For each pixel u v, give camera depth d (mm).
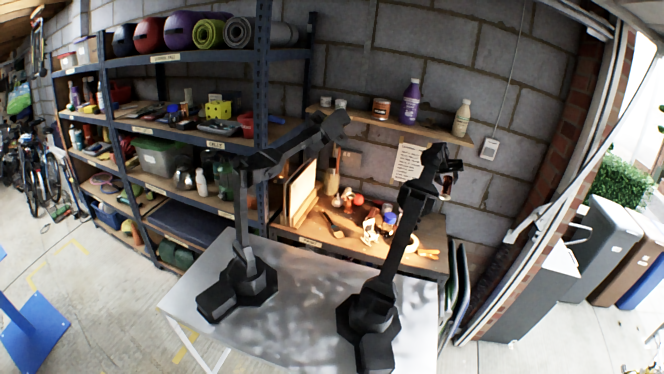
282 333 701
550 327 1592
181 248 1698
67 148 1605
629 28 451
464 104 963
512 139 1042
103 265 1723
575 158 795
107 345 1180
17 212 1897
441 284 1010
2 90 2687
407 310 807
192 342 1394
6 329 814
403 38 992
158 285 1710
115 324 1331
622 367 926
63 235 1861
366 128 1255
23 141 1791
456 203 1295
